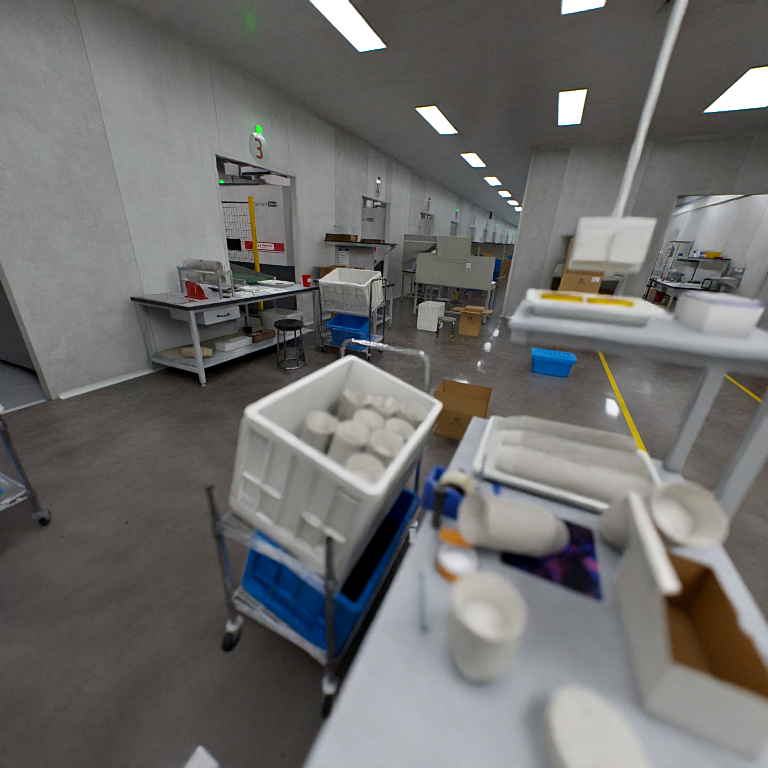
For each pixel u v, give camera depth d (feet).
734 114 14.943
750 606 2.598
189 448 7.985
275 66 12.459
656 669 1.919
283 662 4.107
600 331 2.875
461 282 21.597
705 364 2.747
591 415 10.599
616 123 16.362
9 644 4.193
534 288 23.081
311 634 3.874
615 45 10.240
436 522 3.066
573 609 2.488
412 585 2.589
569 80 12.402
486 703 1.960
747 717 1.734
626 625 2.355
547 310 3.302
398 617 2.368
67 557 5.273
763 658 1.846
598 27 9.457
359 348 14.344
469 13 9.091
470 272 21.175
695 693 1.798
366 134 19.776
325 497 3.197
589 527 3.223
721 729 1.812
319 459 2.979
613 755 1.656
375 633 2.266
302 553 3.511
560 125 16.889
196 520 6.025
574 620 2.416
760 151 17.102
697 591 2.454
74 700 3.730
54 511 6.091
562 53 10.736
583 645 2.270
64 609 4.576
